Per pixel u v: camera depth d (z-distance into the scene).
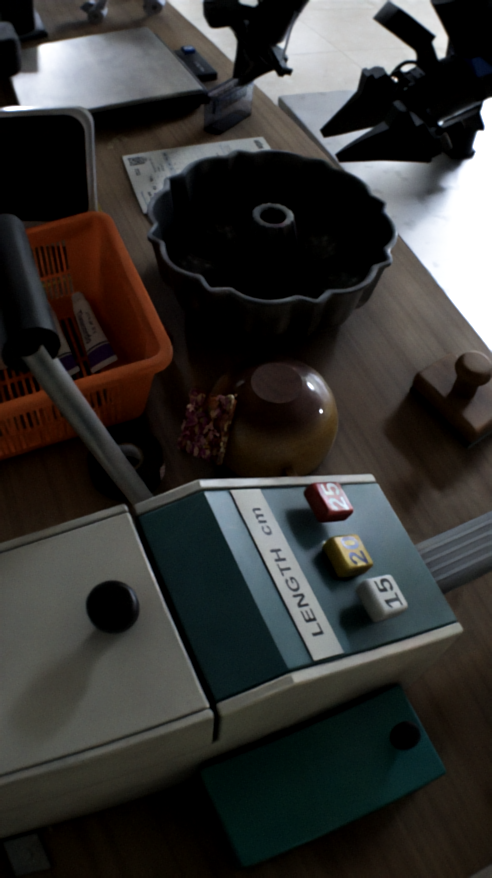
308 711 0.419
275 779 0.418
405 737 0.418
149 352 0.629
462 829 0.468
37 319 0.295
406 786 0.418
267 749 0.430
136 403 0.646
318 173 0.797
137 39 1.095
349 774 0.422
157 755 0.350
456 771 0.497
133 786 0.413
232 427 0.616
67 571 0.361
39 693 0.321
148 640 0.343
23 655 0.331
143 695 0.326
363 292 0.721
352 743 0.435
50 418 0.662
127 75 1.003
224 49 3.032
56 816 0.418
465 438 0.672
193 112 1.022
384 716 0.447
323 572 0.401
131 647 0.340
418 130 0.572
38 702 0.318
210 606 0.359
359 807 0.409
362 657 0.370
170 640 0.344
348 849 0.458
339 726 0.442
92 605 0.325
